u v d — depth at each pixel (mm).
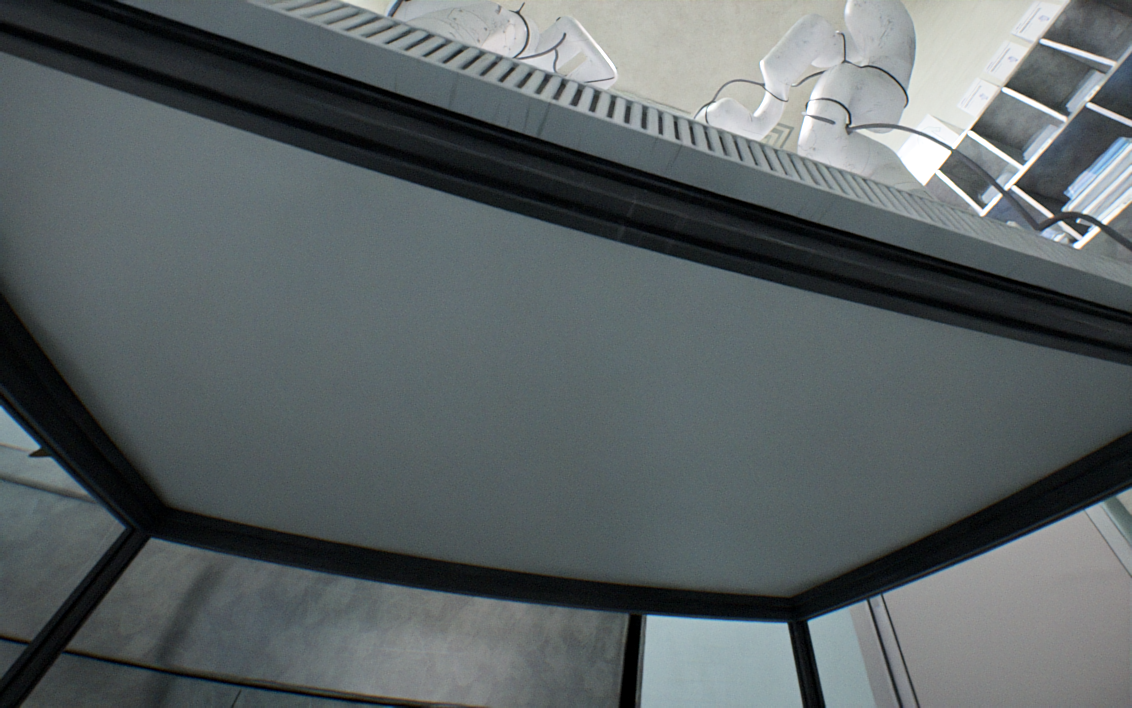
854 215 270
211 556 777
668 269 326
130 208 304
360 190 290
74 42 192
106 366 428
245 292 351
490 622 848
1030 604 1025
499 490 562
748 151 271
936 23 2009
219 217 306
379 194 292
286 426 481
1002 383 420
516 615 871
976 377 412
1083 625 912
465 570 761
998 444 496
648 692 1092
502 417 451
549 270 328
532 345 379
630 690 853
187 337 391
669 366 395
